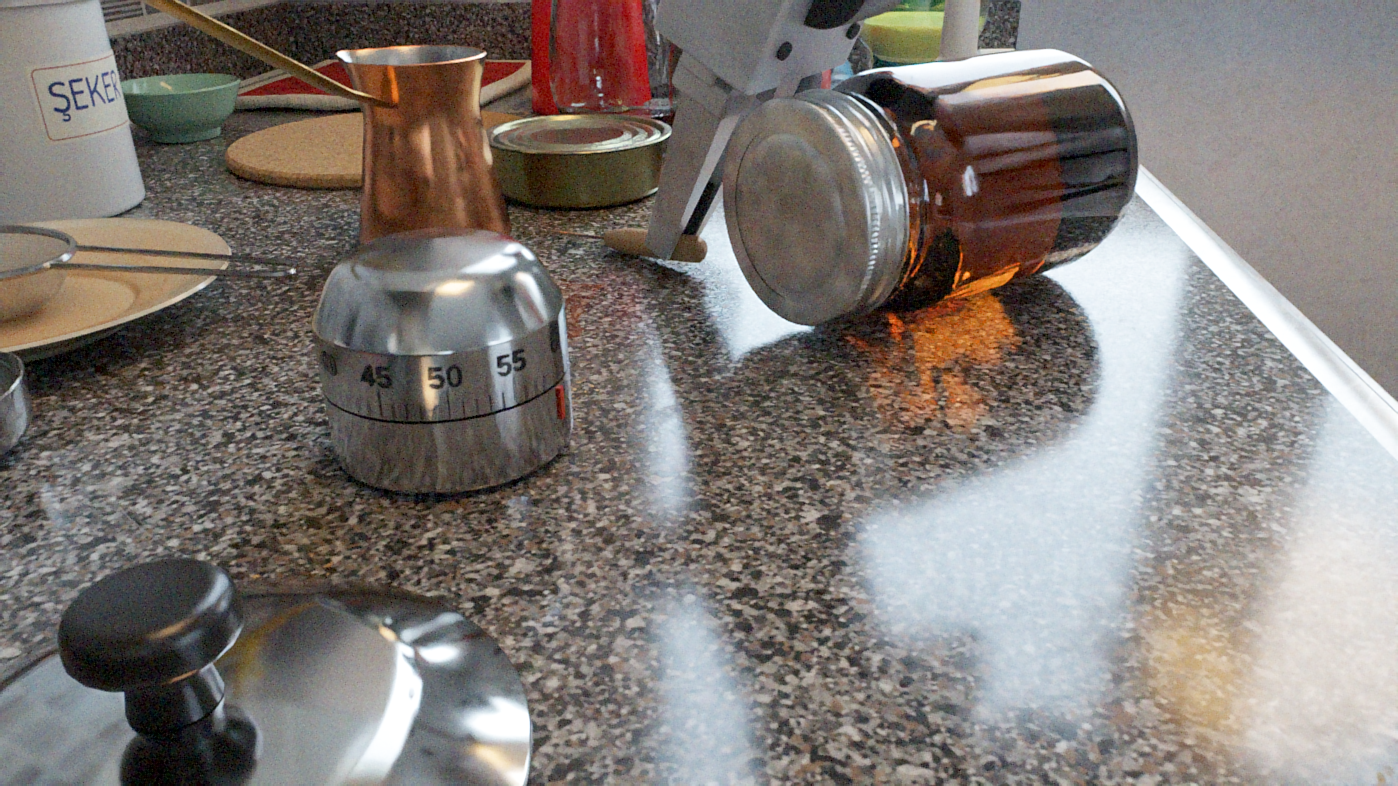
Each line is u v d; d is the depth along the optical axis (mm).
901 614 222
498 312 255
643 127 541
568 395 285
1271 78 854
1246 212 901
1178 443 288
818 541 247
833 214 325
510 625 221
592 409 312
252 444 295
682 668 208
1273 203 896
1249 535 247
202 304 396
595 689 203
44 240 393
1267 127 871
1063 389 320
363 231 448
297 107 737
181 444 295
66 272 377
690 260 416
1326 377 325
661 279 414
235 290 409
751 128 347
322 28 908
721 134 372
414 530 254
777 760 186
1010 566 237
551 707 198
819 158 324
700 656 211
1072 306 382
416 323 248
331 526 256
